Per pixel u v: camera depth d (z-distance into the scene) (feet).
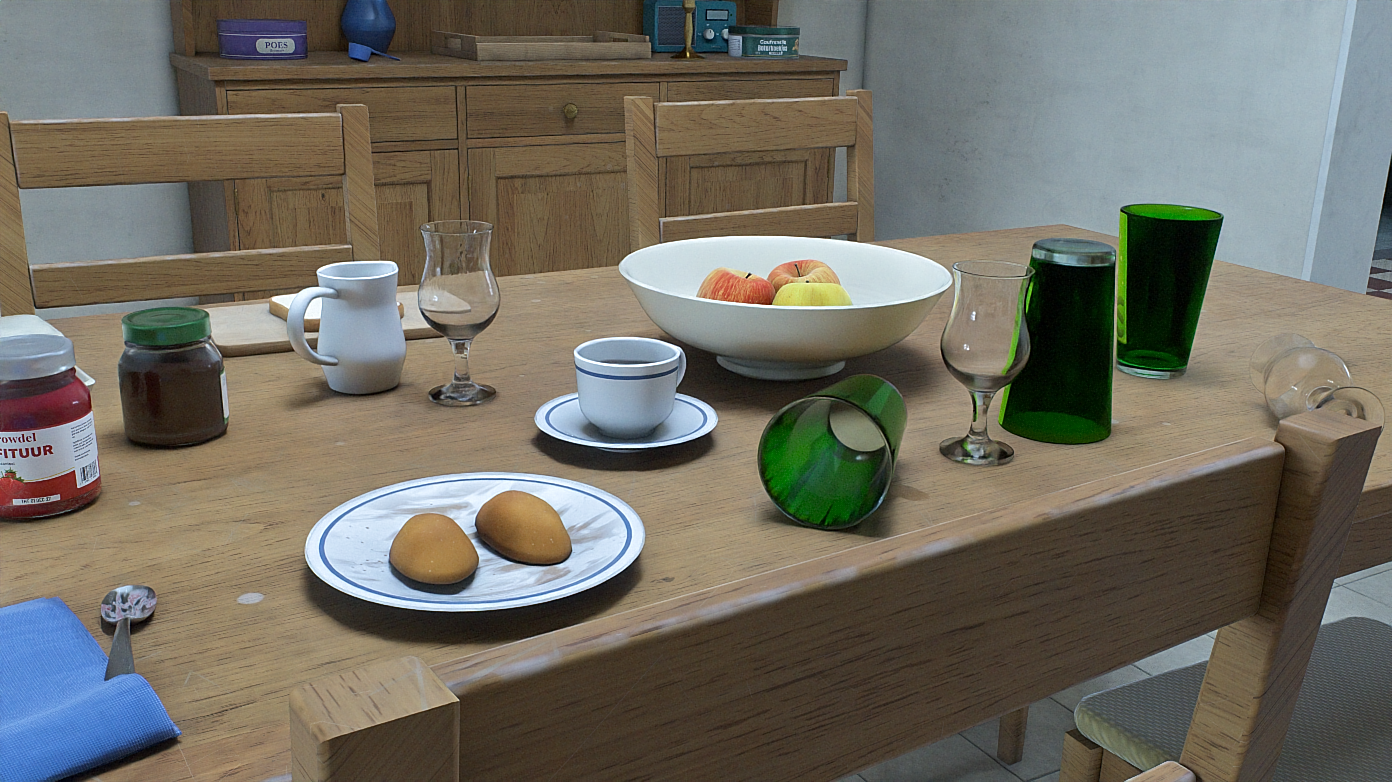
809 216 6.472
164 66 10.078
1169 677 4.202
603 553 2.546
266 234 9.270
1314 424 1.681
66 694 2.058
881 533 2.787
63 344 2.756
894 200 13.175
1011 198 11.729
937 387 3.798
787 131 6.320
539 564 2.542
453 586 2.443
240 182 9.084
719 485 3.026
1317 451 1.653
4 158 4.692
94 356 3.886
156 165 4.919
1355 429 1.666
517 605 2.289
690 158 10.813
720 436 3.348
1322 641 4.460
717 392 3.701
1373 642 4.462
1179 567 1.613
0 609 2.344
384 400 3.559
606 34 11.159
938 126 12.450
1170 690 4.124
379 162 9.531
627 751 1.185
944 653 1.401
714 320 3.524
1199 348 4.281
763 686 1.260
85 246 10.152
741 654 1.232
